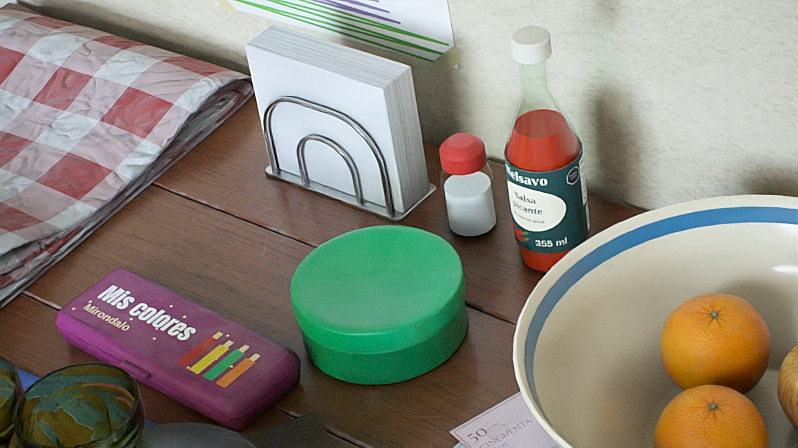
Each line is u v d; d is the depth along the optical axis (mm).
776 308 1420
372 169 1613
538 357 1345
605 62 1537
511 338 1485
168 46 1897
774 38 1415
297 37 1626
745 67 1449
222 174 1709
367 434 1423
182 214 1670
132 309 1526
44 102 1792
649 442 1365
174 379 1458
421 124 1722
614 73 1538
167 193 1697
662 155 1556
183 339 1489
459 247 1583
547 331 1366
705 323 1350
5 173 1722
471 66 1638
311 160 1660
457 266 1475
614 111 1562
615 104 1557
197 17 1841
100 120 1753
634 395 1389
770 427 1361
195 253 1624
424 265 1483
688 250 1429
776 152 1477
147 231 1657
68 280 1618
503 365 1462
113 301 1537
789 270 1422
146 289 1544
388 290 1465
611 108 1562
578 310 1396
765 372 1406
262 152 1728
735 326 1348
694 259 1431
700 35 1459
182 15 1854
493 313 1513
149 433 1427
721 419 1273
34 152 1740
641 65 1515
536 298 1363
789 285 1422
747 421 1277
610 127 1575
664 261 1428
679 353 1355
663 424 1294
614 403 1377
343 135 1612
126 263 1625
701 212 1423
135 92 1763
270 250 1613
